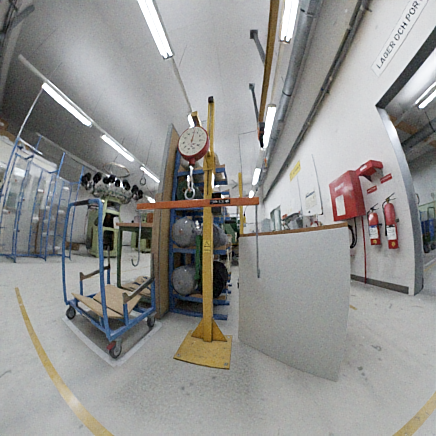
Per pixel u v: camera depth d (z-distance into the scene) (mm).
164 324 999
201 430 240
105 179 3330
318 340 461
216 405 355
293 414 256
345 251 461
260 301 787
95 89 2475
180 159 1480
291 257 681
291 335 580
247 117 4369
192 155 645
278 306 685
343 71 1243
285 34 1152
